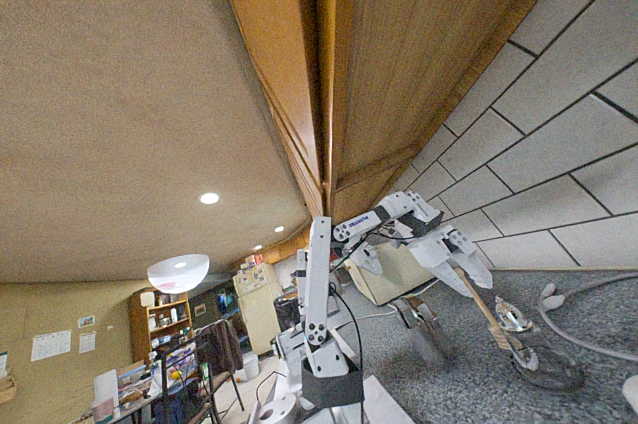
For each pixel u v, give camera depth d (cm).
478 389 15.2
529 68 19.3
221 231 214.0
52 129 57.9
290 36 16.2
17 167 60.7
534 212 25.5
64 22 39.3
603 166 16.8
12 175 61.8
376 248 60.3
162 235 162.7
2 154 54.4
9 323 106.0
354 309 58.1
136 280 228.4
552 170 21.4
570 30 14.9
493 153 27.9
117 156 80.4
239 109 89.1
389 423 14.8
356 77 19.4
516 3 17.5
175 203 131.3
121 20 45.1
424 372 20.5
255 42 40.8
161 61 58.6
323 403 12.7
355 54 16.9
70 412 114.4
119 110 65.0
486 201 32.6
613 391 9.7
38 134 56.5
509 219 29.7
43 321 125.7
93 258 143.2
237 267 387.6
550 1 15.2
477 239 38.2
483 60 23.4
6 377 92.7
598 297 16.6
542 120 20.3
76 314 151.3
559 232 23.2
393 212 22.0
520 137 23.4
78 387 127.1
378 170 43.4
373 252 44.9
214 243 239.0
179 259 235.4
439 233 22.2
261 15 24.7
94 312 166.9
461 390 16.0
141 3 44.3
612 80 14.0
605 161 16.5
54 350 124.1
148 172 96.8
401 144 40.7
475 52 23.0
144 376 147.0
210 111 83.3
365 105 24.2
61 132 60.3
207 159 108.5
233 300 746.8
